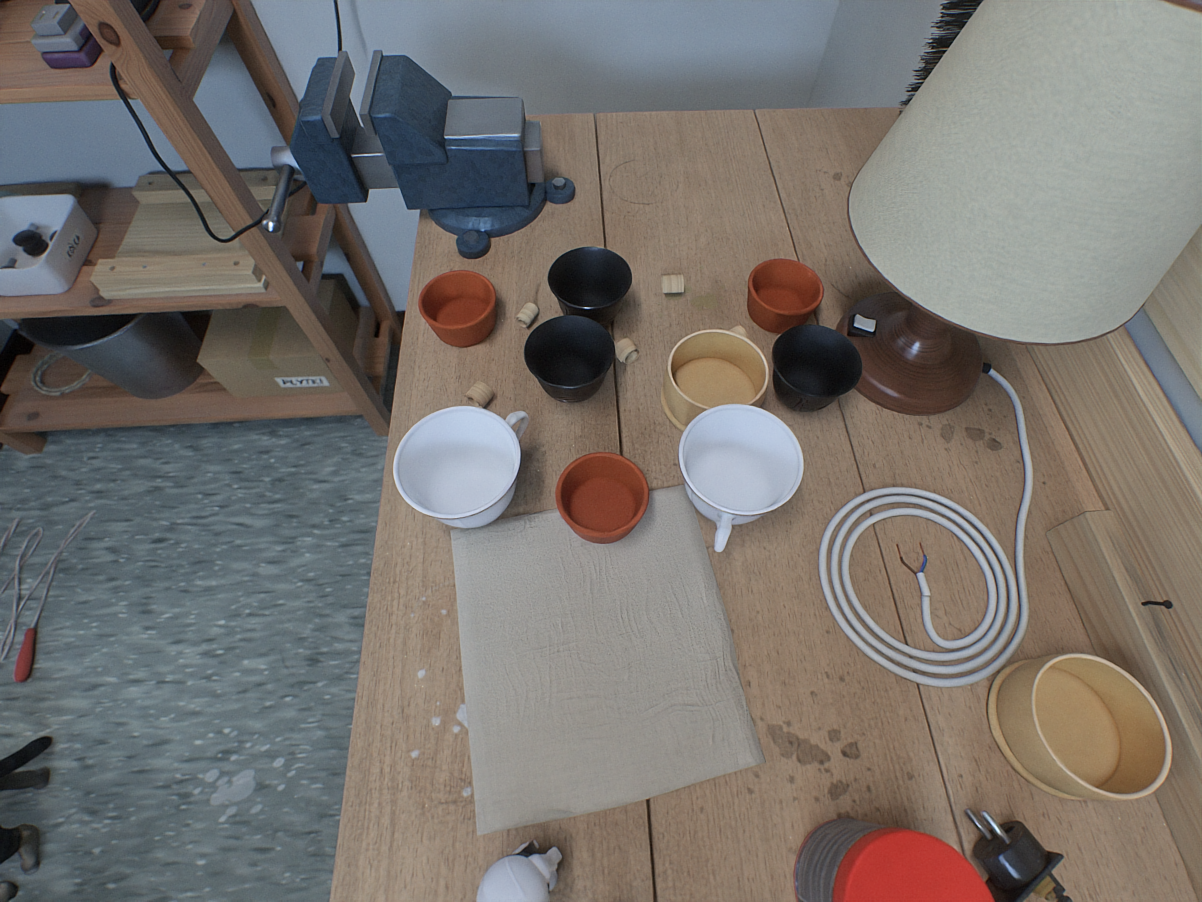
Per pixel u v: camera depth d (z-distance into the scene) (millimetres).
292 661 1234
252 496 1407
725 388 523
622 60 1034
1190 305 409
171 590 1300
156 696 1199
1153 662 385
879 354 525
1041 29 281
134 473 1431
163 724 1175
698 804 385
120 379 1298
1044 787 384
